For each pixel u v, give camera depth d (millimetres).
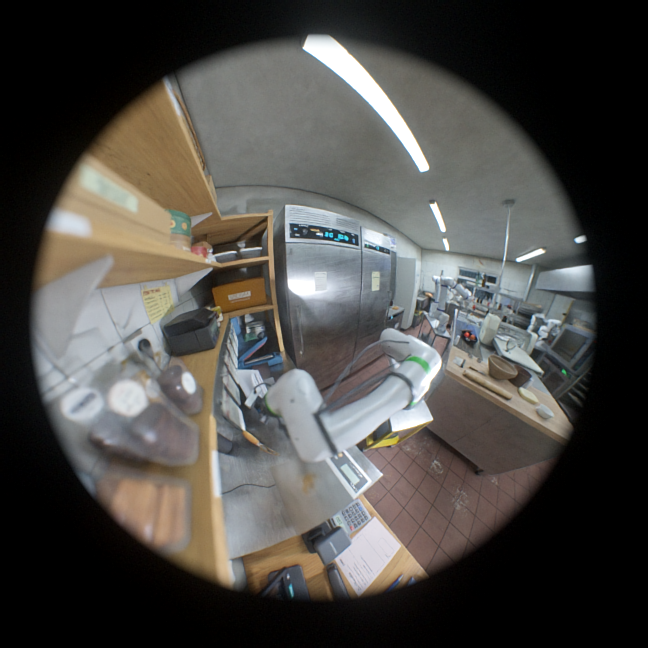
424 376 233
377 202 1292
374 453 669
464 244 1375
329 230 847
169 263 150
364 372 1836
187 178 110
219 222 502
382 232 2072
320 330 1123
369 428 180
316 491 143
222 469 178
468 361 536
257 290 840
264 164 557
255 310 812
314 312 1033
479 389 294
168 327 256
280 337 976
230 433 346
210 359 323
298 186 1048
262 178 767
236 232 782
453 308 2471
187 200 195
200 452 78
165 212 81
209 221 437
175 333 277
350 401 1373
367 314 1384
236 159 397
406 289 2620
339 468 223
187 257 187
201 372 262
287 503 103
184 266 240
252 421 440
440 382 630
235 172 548
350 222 900
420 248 3323
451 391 513
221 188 692
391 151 322
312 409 210
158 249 82
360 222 1749
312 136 306
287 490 143
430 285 3527
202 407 164
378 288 1346
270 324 1510
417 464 403
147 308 189
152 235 72
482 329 704
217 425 362
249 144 292
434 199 680
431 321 1698
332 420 202
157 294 245
